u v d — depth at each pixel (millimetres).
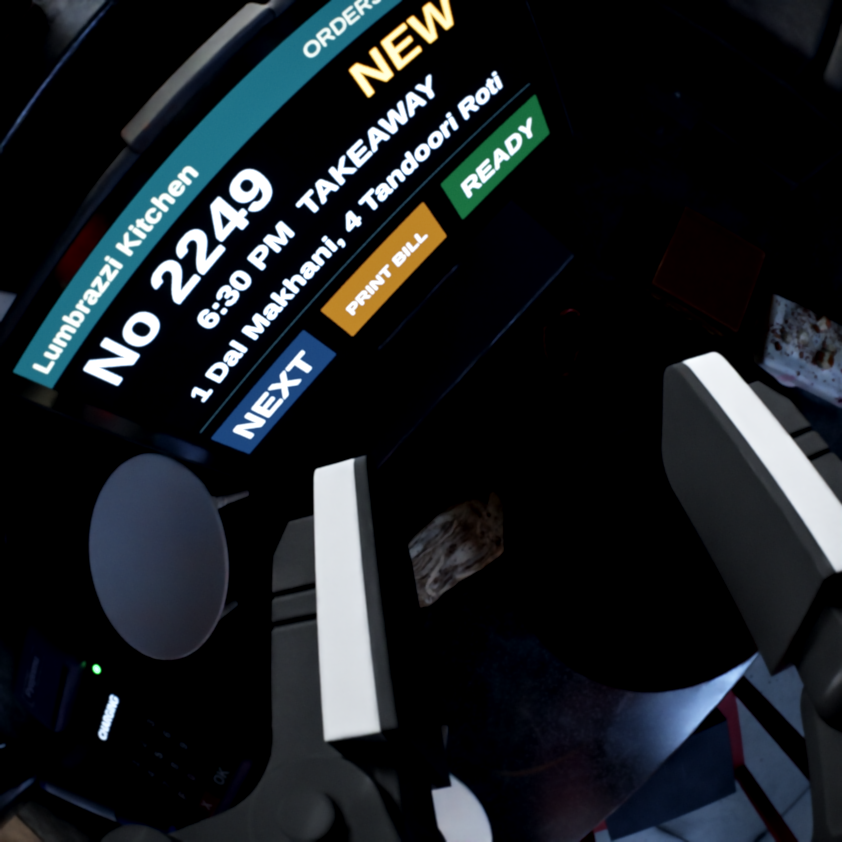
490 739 326
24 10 136
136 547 283
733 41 221
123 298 181
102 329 182
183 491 280
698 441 68
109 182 152
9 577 363
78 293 167
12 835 373
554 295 324
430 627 330
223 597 278
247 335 231
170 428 234
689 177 315
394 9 170
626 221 319
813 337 290
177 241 181
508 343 326
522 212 320
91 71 159
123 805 354
